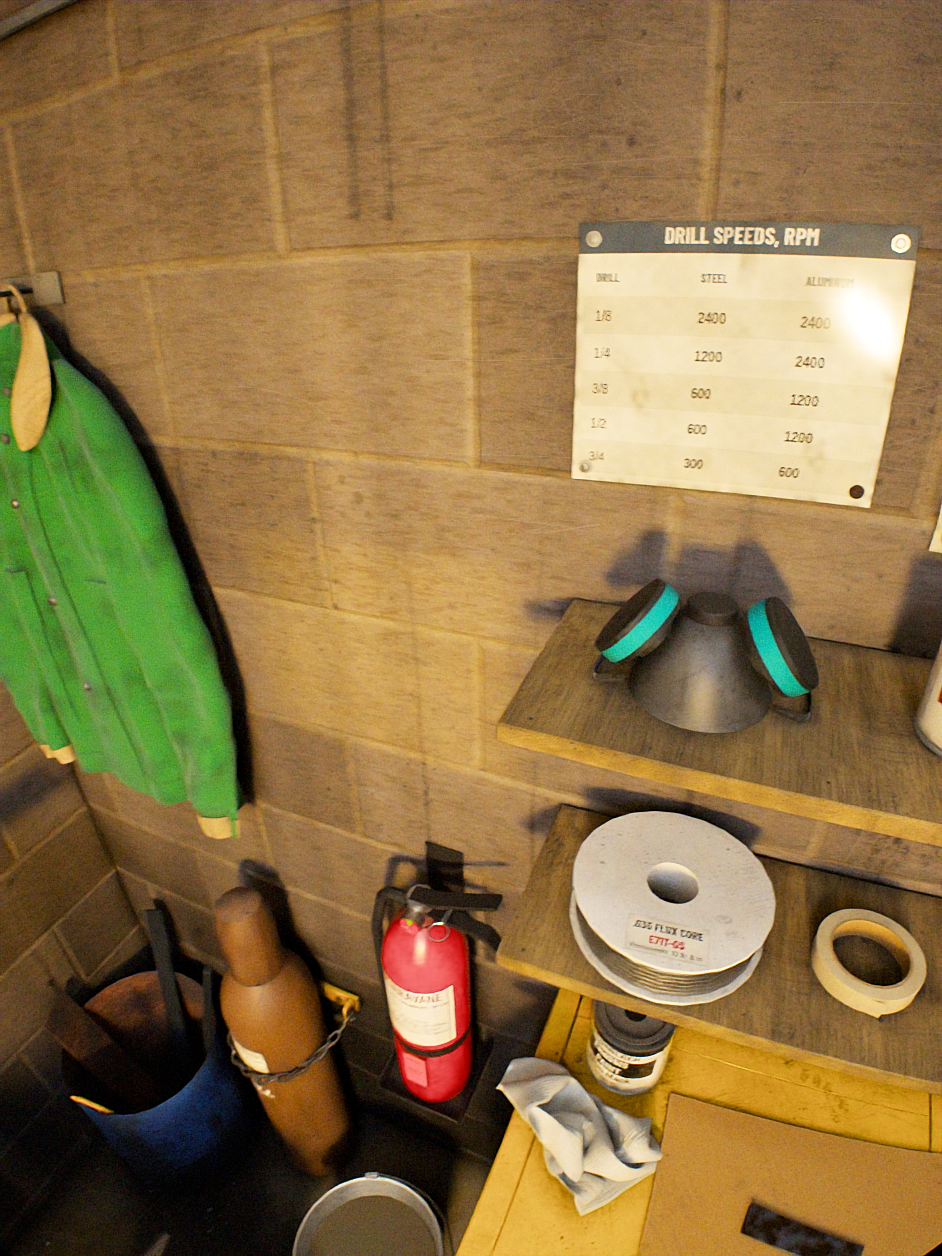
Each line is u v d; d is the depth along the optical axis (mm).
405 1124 1540
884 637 593
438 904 893
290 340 700
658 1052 803
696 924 617
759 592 623
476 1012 1154
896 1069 526
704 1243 678
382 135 568
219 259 691
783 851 746
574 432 622
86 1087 1369
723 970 591
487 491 688
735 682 496
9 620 1031
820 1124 793
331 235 629
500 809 893
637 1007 609
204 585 931
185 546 906
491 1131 1374
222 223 668
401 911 968
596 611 674
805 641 512
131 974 1581
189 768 989
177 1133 1275
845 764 464
